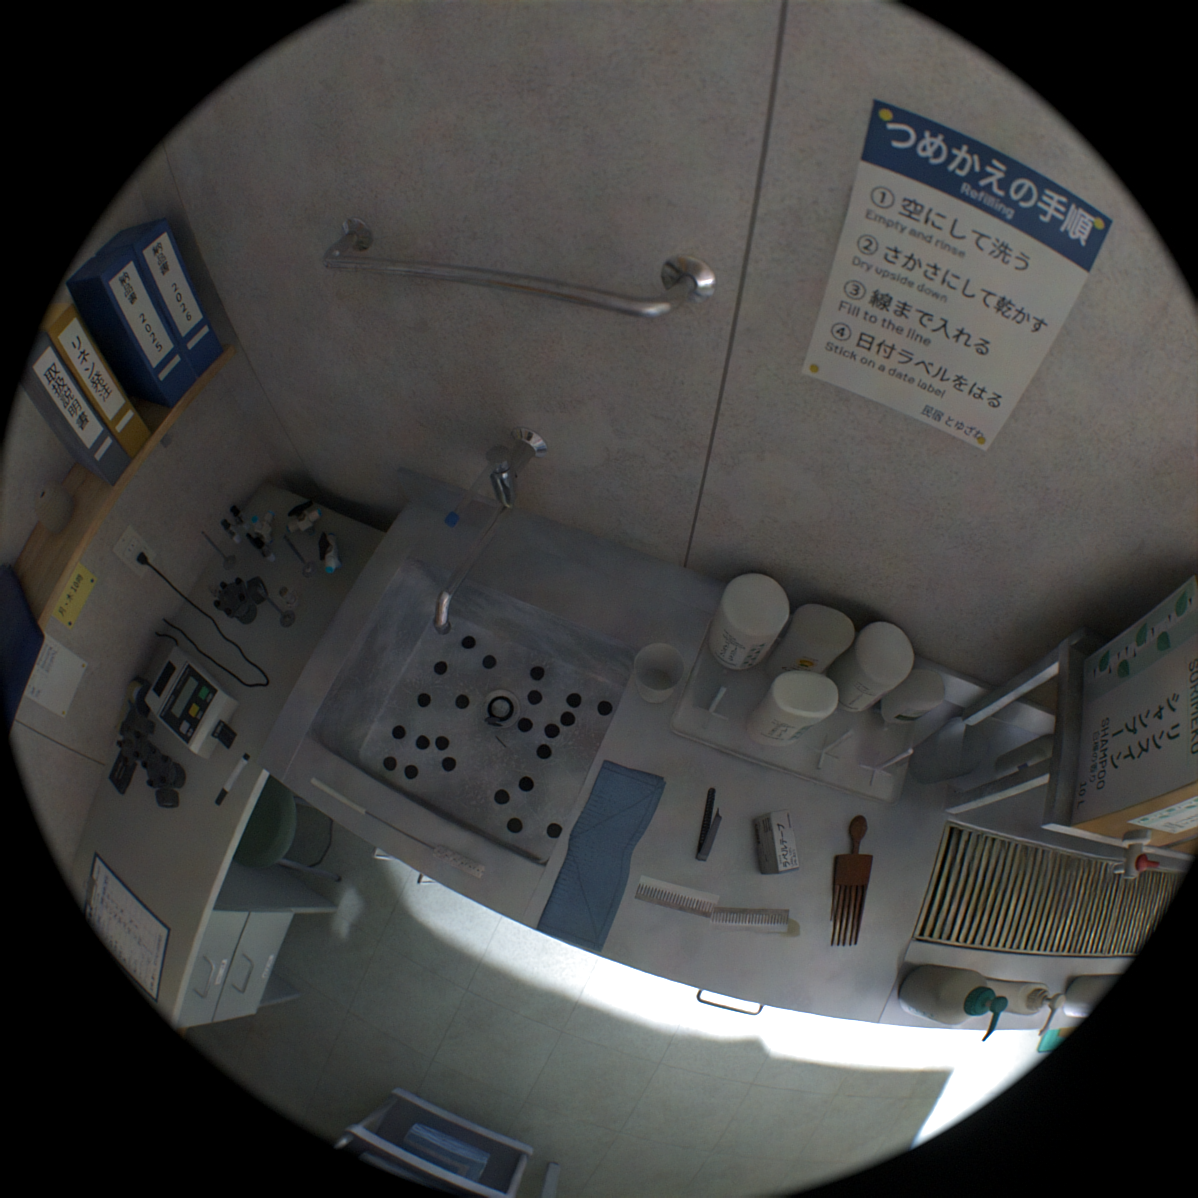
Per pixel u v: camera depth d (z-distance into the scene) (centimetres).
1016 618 67.1
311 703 87.6
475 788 103.3
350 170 47.3
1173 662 39.5
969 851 76.8
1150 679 43.3
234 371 95.0
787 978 68.4
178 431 91.7
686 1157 101.1
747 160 36.3
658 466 74.3
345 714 96.6
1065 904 69.0
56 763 69.5
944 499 57.6
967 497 55.6
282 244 60.2
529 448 78.1
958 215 31.7
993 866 79.7
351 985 127.1
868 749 85.9
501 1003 129.6
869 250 38.5
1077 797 50.2
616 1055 122.3
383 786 81.8
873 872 76.3
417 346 71.2
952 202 31.1
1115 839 47.3
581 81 33.8
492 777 104.5
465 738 108.0
